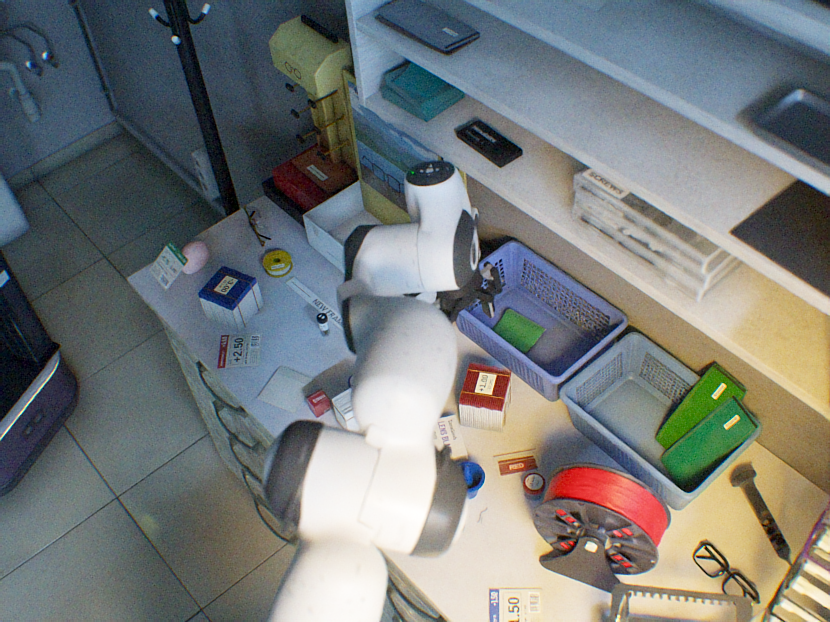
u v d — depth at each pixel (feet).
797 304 4.047
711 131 4.077
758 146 3.226
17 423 8.172
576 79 4.394
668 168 3.923
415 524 2.975
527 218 5.865
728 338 3.944
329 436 3.041
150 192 11.319
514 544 4.924
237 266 6.463
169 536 8.122
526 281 6.042
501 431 5.389
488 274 4.717
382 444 3.040
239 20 7.543
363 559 2.865
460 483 3.061
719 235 3.640
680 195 3.805
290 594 2.860
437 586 4.790
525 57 4.543
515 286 6.150
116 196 11.315
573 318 5.843
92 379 9.382
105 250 10.670
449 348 3.266
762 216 3.677
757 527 4.887
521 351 5.794
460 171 5.261
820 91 3.393
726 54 3.582
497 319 5.981
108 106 11.848
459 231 3.948
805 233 3.599
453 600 4.732
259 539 8.059
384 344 3.144
